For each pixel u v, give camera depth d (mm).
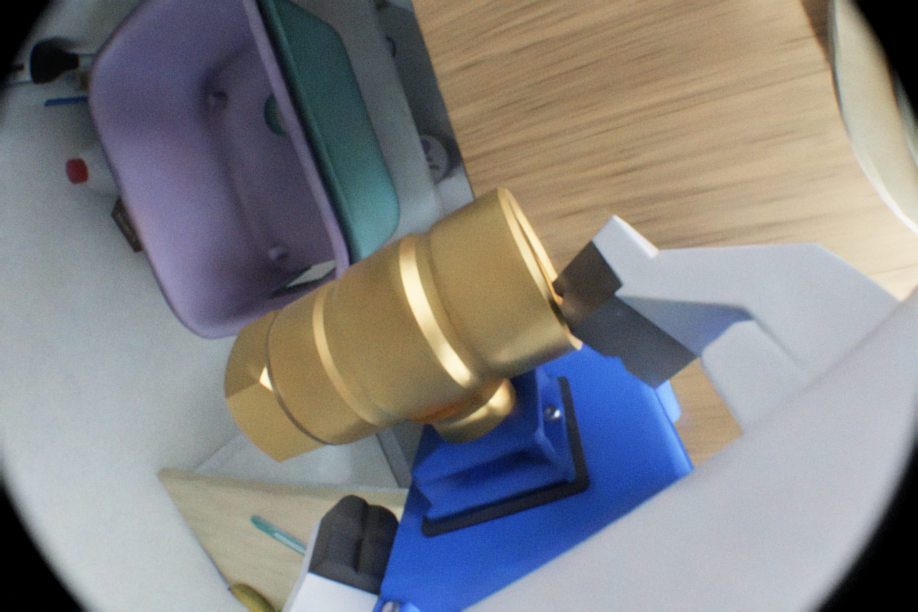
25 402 667
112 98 583
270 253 751
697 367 163
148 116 635
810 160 125
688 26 126
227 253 725
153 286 933
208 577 898
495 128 163
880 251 124
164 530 842
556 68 147
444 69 162
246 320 584
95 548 711
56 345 737
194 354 993
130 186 606
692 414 171
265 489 666
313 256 745
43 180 752
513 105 157
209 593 889
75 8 530
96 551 711
